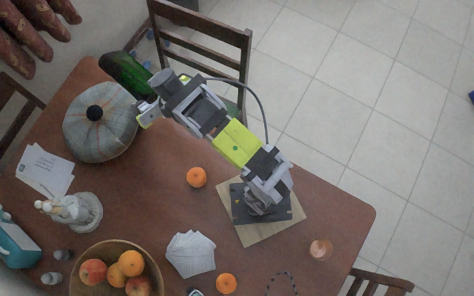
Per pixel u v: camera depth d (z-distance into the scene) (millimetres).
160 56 1434
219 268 1016
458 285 1660
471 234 1734
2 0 942
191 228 1052
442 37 2096
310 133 1925
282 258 1020
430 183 1825
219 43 2104
